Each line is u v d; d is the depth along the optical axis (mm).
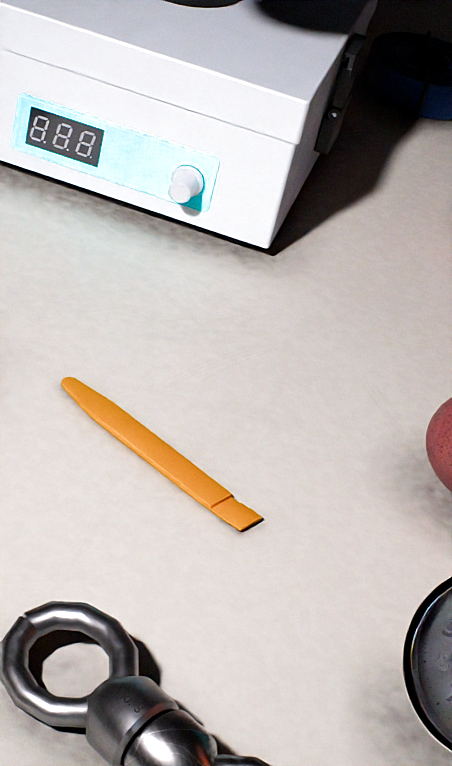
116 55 899
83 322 865
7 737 637
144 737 613
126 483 770
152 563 731
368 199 1032
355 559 761
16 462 766
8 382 811
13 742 636
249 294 919
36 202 948
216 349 870
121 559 729
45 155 947
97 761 637
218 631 706
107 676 673
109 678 638
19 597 697
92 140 933
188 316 889
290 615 723
